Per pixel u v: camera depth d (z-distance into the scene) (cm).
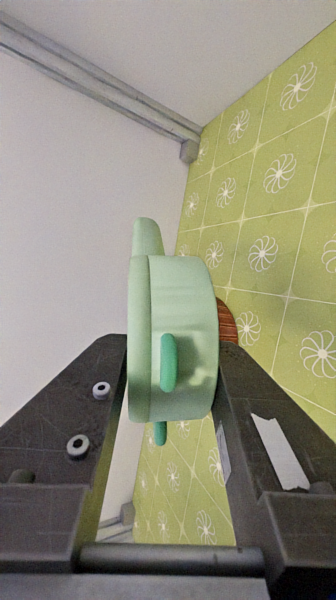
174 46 43.7
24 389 58.2
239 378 10.3
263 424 8.4
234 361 11.2
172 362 9.0
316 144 36.3
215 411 10.9
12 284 53.5
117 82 53.0
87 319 62.3
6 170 49.9
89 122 55.3
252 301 43.6
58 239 56.2
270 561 5.5
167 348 9.2
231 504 8.1
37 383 59.3
